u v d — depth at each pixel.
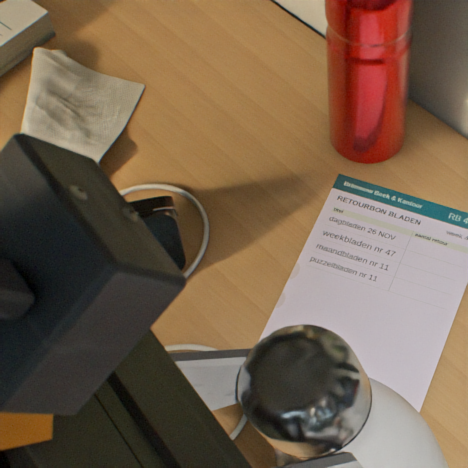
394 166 0.893
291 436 0.310
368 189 0.878
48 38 0.942
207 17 0.972
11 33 0.907
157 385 0.278
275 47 0.957
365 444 0.350
